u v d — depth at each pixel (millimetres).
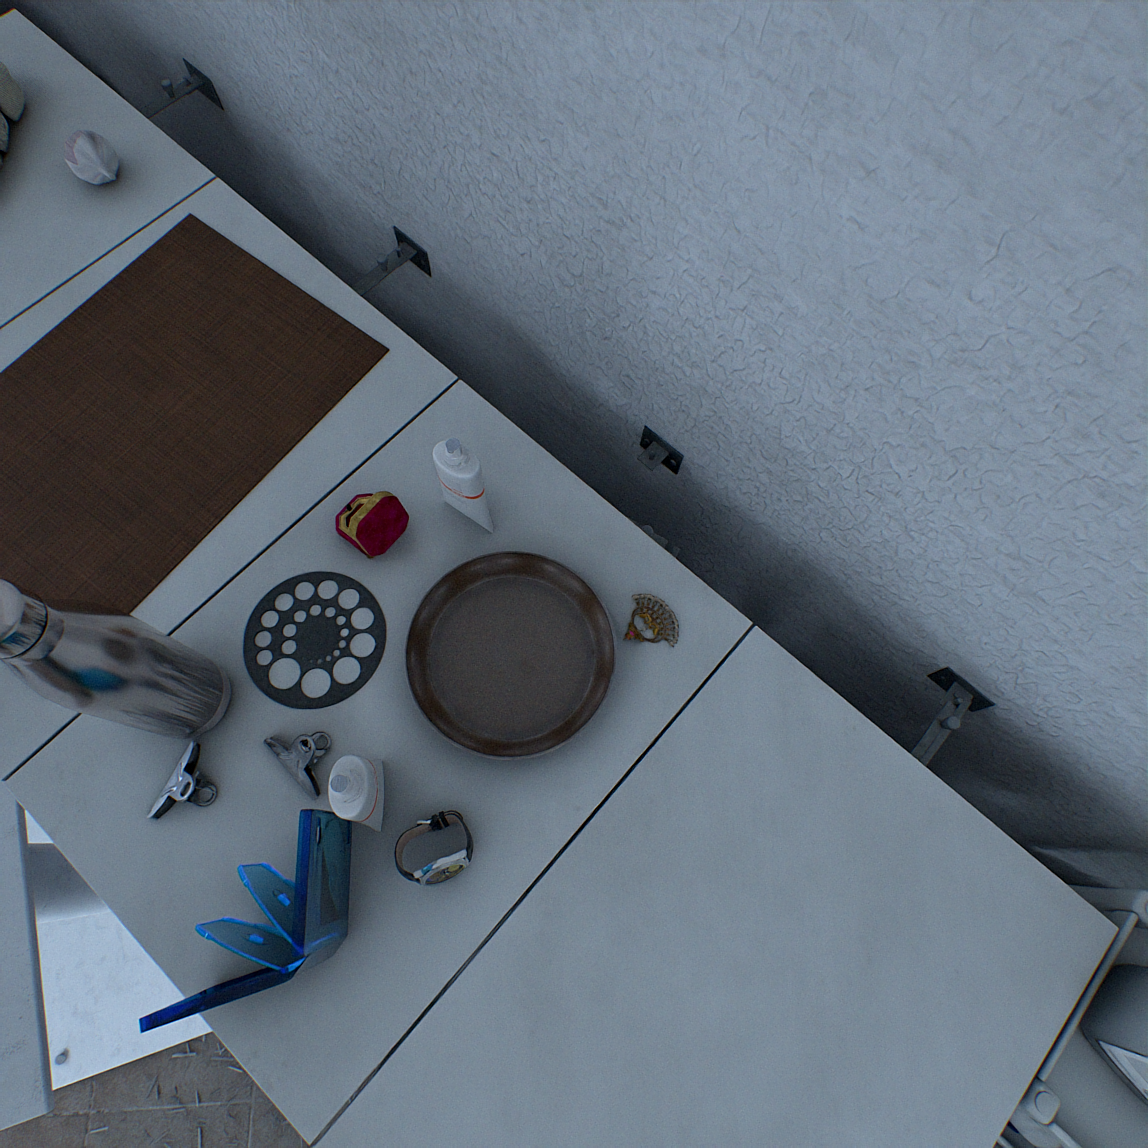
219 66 998
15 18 1021
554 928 675
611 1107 631
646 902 684
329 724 727
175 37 1029
